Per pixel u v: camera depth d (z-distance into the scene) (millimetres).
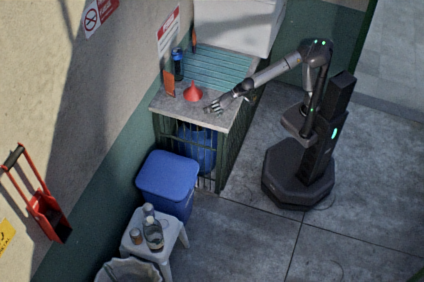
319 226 2883
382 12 4579
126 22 1872
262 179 2935
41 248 1698
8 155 1327
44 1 1266
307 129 2332
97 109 1864
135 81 2176
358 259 2718
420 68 3968
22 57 1254
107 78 1867
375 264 2689
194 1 2562
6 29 1138
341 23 3082
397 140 3373
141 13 1990
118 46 1873
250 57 2734
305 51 2139
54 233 1639
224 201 3013
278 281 2634
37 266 1698
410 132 3430
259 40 2627
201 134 2749
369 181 3117
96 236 2251
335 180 3124
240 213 2952
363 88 3756
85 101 1738
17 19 1171
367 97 3684
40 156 1521
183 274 2665
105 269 2234
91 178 2002
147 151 2672
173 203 2494
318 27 3194
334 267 2687
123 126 2199
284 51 3510
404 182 3108
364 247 2773
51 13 1324
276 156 2949
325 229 2872
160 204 2584
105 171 2139
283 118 2489
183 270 2683
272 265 2705
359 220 2907
